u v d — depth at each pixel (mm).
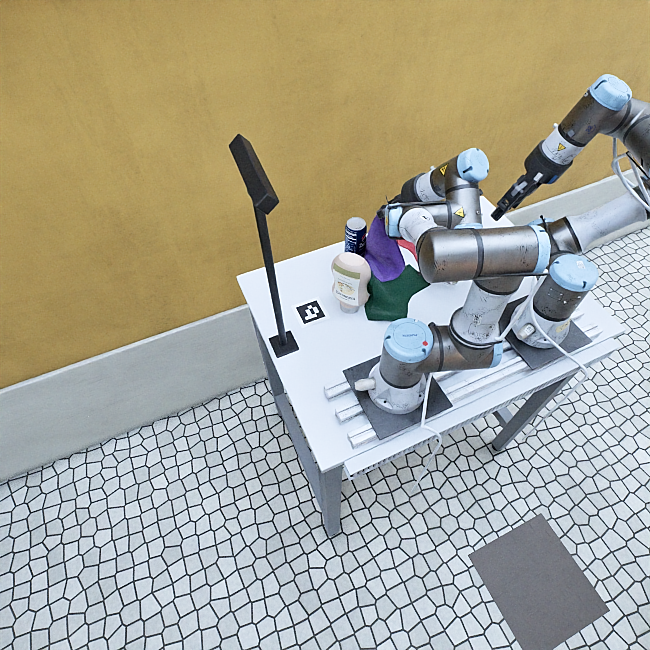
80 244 1108
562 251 897
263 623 1442
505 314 1045
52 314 1235
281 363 1011
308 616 1453
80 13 769
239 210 1241
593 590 1487
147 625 1442
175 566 1545
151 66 877
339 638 1416
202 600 1483
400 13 1013
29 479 1735
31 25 753
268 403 1925
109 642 1416
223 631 1430
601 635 1414
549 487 1696
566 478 1716
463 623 1437
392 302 1104
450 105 1282
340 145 1221
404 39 1065
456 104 1288
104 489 1709
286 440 1822
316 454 880
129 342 1457
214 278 1402
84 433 1717
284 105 1061
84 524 1632
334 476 970
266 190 587
